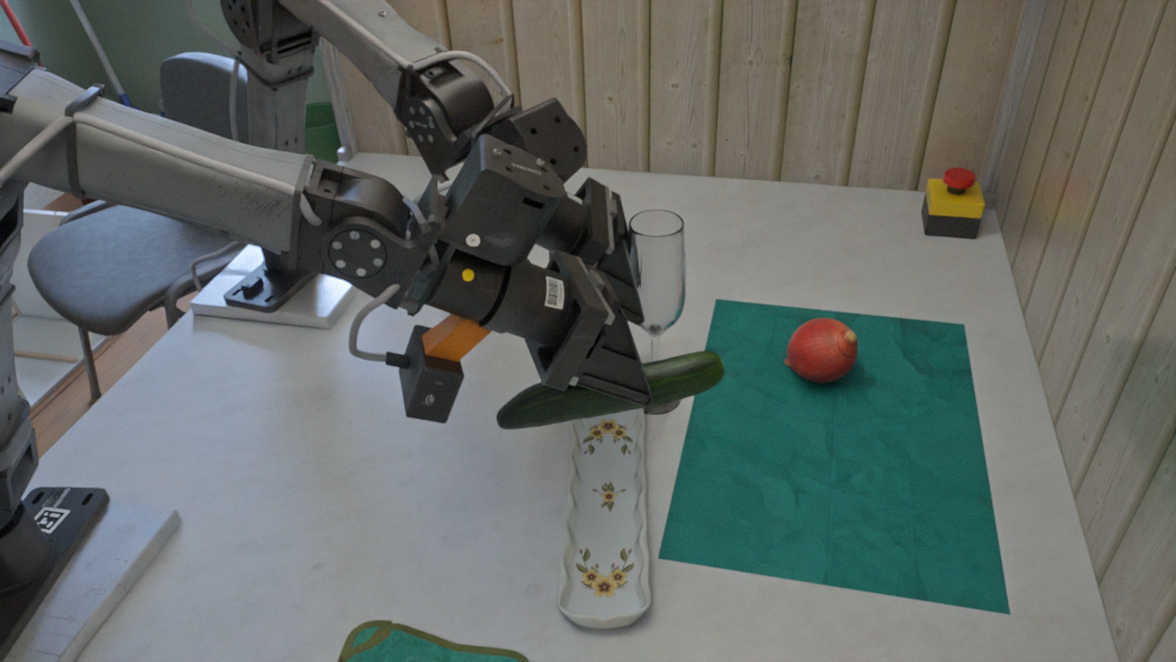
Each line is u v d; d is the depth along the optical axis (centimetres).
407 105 75.1
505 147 60.9
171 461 90.3
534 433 92.2
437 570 78.4
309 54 90.7
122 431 94.1
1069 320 89.9
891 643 71.4
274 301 107.9
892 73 122.3
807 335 93.4
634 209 129.8
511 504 84.4
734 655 70.9
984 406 93.7
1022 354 100.5
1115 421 75.5
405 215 61.4
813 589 75.7
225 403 97.3
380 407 96.1
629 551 78.9
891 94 124.1
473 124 75.9
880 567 77.4
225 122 209.4
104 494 82.9
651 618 73.9
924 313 107.3
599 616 73.5
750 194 132.5
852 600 74.8
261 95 92.8
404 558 79.6
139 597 76.9
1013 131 121.0
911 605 74.2
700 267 116.8
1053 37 106.7
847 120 127.6
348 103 142.4
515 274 63.4
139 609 75.9
